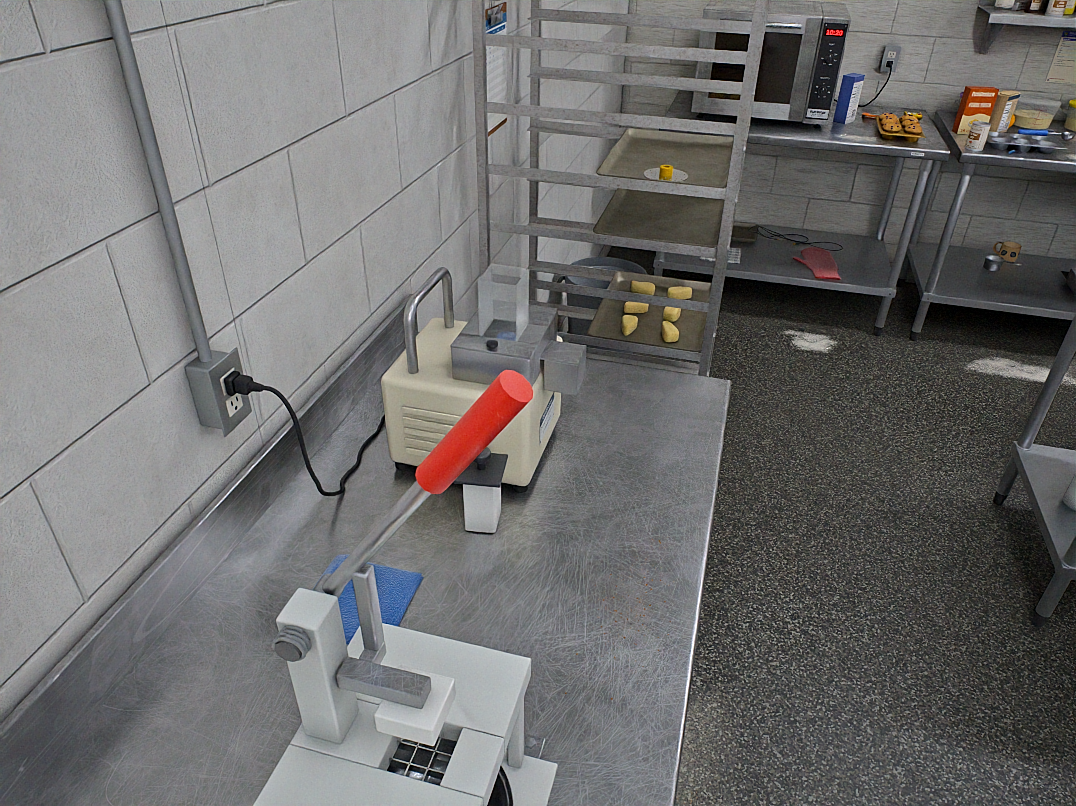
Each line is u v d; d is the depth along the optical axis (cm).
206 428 116.1
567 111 188.7
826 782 187.1
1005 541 257.9
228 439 121.9
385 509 132.7
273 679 104.2
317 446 145.4
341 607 113.7
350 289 153.0
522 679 82.3
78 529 95.0
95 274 91.2
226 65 107.3
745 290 412.9
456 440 55.4
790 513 267.0
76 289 88.9
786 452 295.7
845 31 316.8
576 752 96.5
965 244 408.1
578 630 112.2
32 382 85.2
